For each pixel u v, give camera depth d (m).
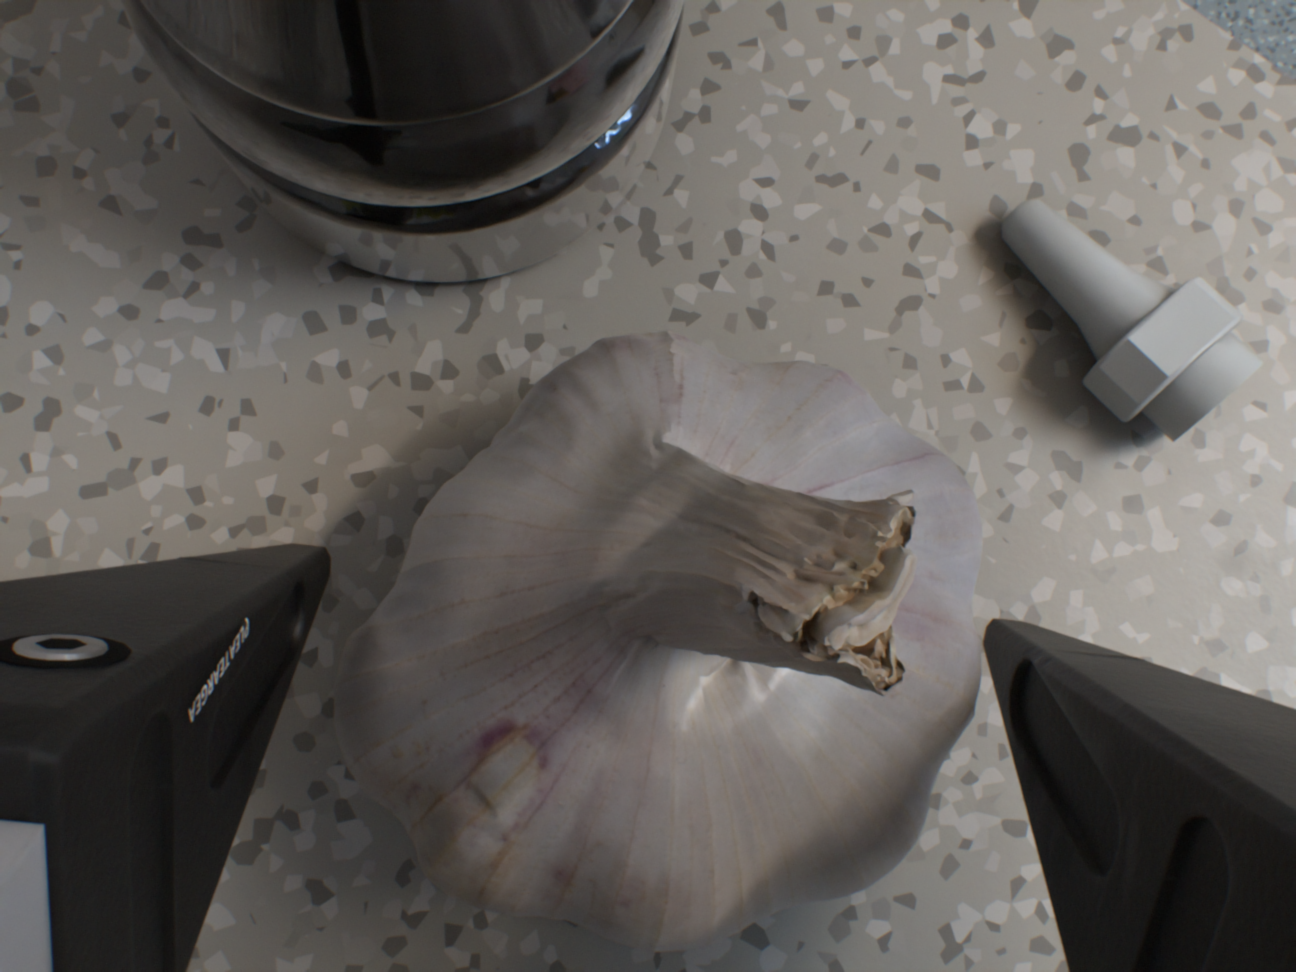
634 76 0.112
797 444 0.101
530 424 0.107
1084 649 0.111
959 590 0.108
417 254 0.129
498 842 0.098
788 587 0.068
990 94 0.149
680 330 0.143
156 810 0.078
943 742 0.105
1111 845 0.091
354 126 0.104
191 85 0.106
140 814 0.075
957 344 0.145
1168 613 0.142
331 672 0.136
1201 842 0.078
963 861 0.137
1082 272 0.138
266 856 0.133
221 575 0.100
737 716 0.094
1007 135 0.149
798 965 0.135
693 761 0.093
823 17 0.149
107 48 0.144
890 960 0.135
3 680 0.066
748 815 0.095
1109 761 0.091
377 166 0.107
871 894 0.136
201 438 0.139
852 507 0.074
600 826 0.095
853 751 0.097
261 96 0.101
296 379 0.140
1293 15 1.135
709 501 0.086
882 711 0.098
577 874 0.098
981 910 0.137
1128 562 0.142
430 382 0.141
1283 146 0.150
